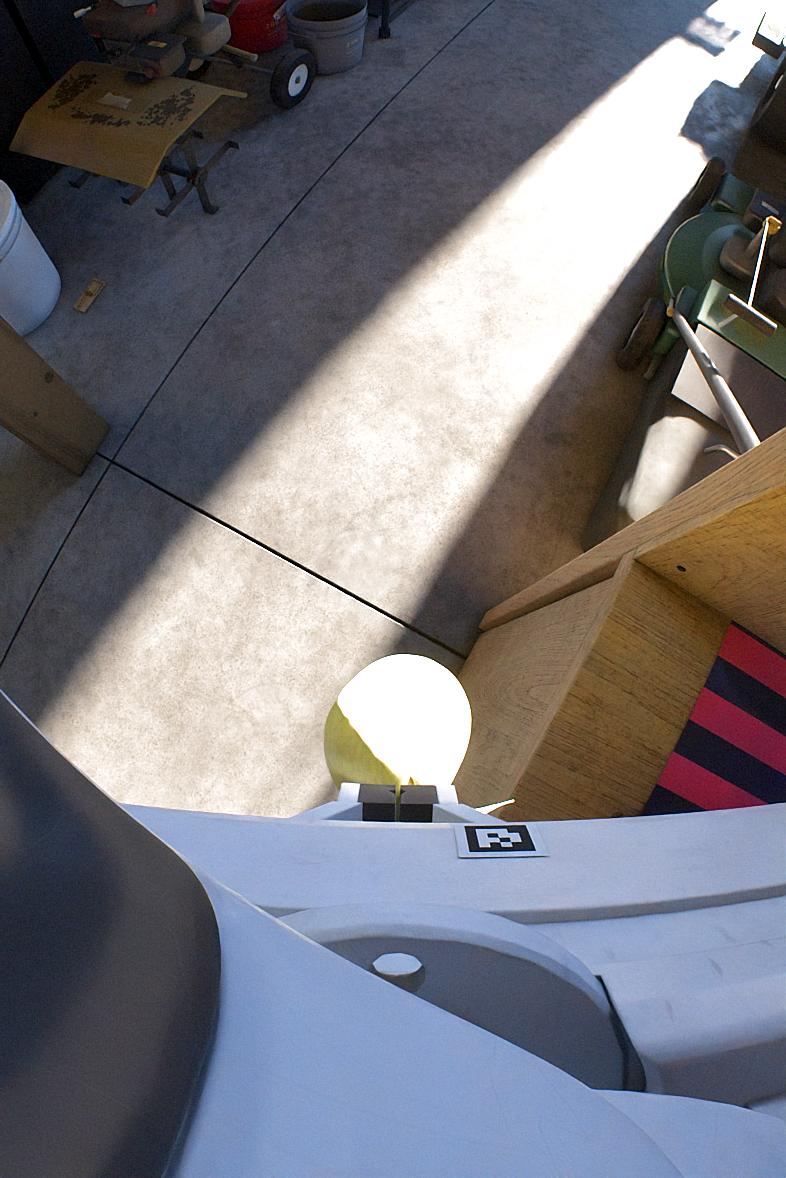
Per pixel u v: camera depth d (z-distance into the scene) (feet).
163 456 4.824
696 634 1.736
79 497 4.780
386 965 0.271
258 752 4.570
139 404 4.876
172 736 4.573
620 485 3.922
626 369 4.699
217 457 4.826
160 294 5.002
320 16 5.090
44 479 4.796
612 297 5.046
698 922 0.289
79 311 4.984
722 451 3.861
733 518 1.226
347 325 4.971
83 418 4.395
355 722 0.879
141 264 5.042
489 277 5.046
